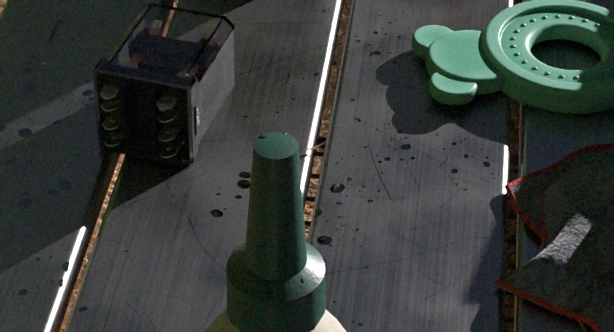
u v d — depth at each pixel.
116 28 0.654
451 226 0.556
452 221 0.558
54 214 0.559
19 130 0.598
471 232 0.554
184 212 0.561
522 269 0.525
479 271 0.538
